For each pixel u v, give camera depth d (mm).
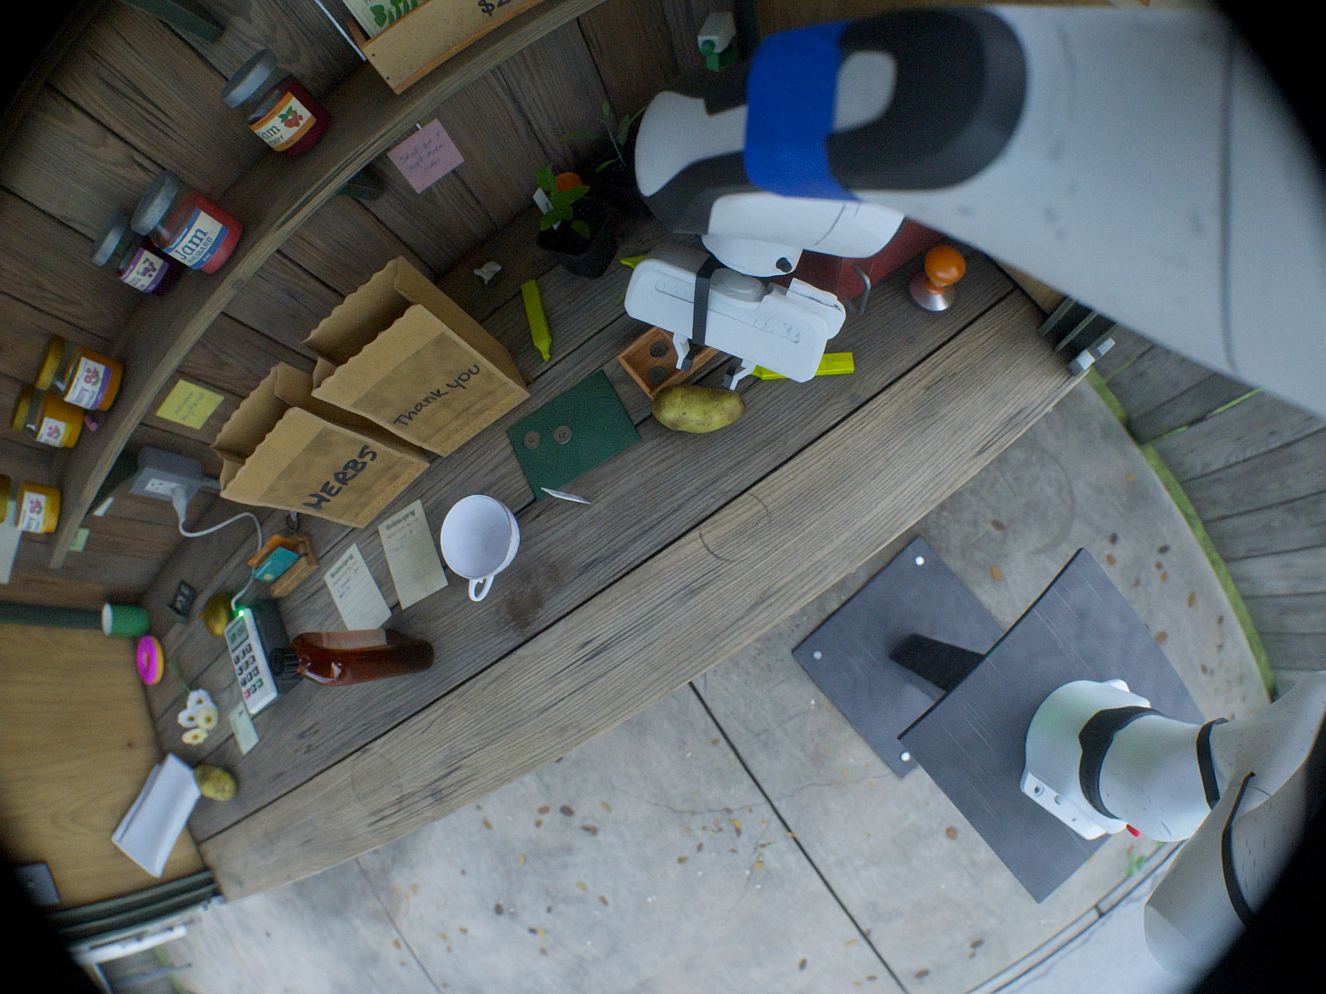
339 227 567
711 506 556
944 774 486
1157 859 829
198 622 741
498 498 623
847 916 1073
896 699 1178
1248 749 180
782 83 141
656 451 586
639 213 651
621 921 1211
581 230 568
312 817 597
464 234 703
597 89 605
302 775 616
